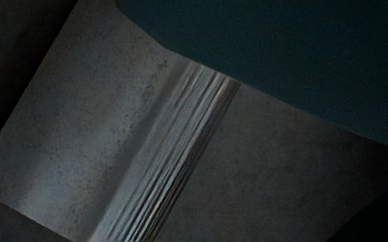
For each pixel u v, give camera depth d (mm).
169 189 166
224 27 51
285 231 214
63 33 163
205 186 199
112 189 160
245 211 206
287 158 210
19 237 176
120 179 161
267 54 52
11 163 156
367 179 226
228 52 53
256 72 55
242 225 207
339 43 52
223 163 200
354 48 52
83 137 156
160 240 195
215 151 198
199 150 169
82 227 158
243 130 201
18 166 155
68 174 155
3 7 165
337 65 53
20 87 170
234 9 50
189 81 165
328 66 53
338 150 218
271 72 54
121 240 162
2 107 169
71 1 172
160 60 160
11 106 170
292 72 54
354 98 55
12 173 155
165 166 165
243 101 200
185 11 51
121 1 56
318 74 53
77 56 158
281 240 214
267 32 51
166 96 163
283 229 214
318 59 52
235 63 54
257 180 206
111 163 158
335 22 50
